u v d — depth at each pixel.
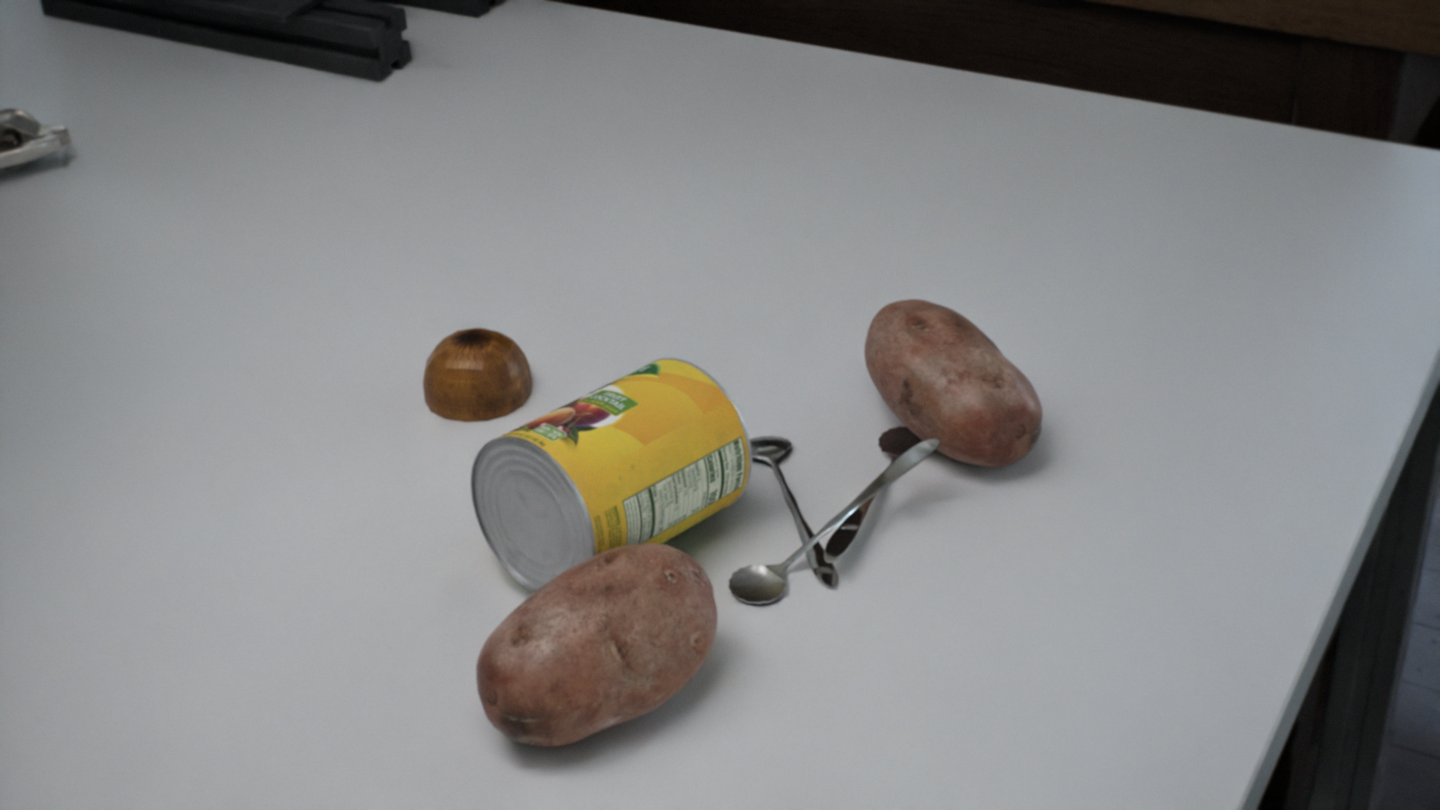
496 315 1.084
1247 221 1.134
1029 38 1.576
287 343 1.069
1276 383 0.992
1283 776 1.817
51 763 0.800
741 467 0.886
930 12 1.610
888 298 1.080
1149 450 0.948
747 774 0.776
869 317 1.064
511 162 1.242
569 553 0.837
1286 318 1.043
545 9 1.453
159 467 0.975
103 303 1.115
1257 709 0.794
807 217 1.163
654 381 0.878
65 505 0.951
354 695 0.826
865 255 1.121
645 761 0.785
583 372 1.031
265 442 0.989
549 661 0.767
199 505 0.946
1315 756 1.982
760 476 0.945
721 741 0.793
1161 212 1.148
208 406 1.020
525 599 0.800
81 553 0.918
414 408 1.009
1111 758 0.774
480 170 1.235
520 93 1.330
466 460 0.968
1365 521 0.895
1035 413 0.919
